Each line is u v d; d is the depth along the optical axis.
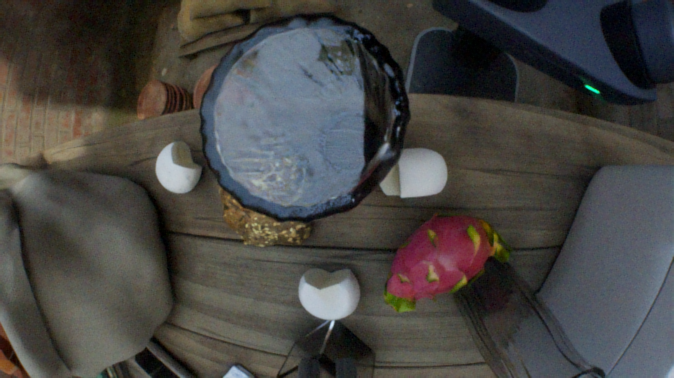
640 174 0.141
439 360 0.300
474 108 0.260
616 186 0.175
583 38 0.221
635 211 0.137
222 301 0.344
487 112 0.257
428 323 0.297
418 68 0.947
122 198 0.284
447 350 0.296
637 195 0.138
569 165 0.243
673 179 0.093
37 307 0.127
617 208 0.165
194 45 1.256
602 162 0.230
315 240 0.308
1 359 0.067
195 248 0.341
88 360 0.182
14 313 0.090
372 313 0.307
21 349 0.086
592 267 0.179
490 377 0.290
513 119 0.252
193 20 1.079
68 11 0.642
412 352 0.305
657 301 0.080
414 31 1.150
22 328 0.095
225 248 0.331
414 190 0.219
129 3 1.058
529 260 0.266
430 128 0.272
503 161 0.261
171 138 0.329
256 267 0.326
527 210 0.261
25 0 0.353
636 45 0.157
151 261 0.279
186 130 0.322
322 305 0.271
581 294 0.180
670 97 0.344
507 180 0.262
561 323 0.190
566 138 0.240
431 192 0.224
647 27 0.124
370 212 0.294
